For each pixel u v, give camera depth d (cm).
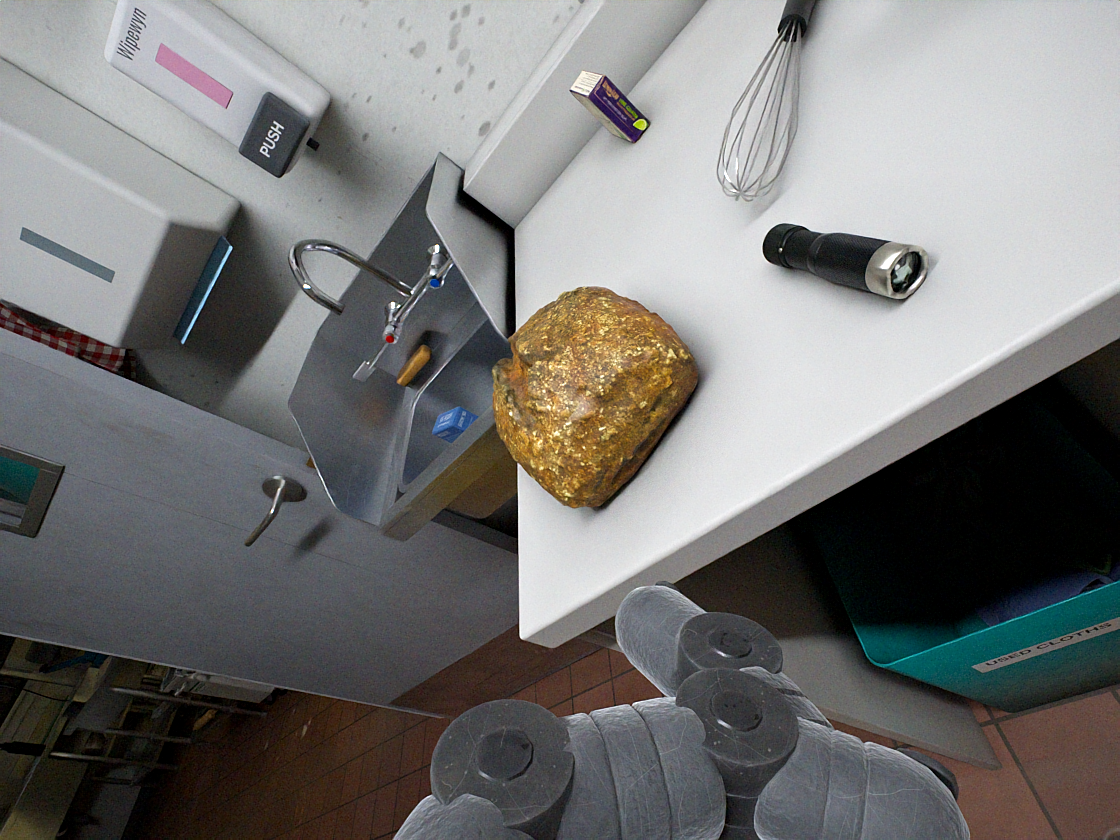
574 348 35.6
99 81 75.1
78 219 74.9
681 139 54.1
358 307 100.3
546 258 67.5
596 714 10.1
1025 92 27.8
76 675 491.1
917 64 34.3
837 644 70.9
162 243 78.2
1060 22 28.0
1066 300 22.3
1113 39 25.5
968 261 26.2
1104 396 48.3
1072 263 22.7
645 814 8.8
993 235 25.8
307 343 107.0
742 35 53.9
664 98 61.5
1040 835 79.6
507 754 9.0
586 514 39.8
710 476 32.5
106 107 77.3
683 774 9.1
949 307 25.9
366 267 90.3
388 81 77.2
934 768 9.5
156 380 110.9
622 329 34.8
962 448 106.2
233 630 136.6
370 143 82.7
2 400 82.3
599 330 35.5
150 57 65.7
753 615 60.6
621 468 36.3
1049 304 22.7
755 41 51.3
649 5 64.8
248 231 90.8
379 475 94.9
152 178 77.3
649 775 9.0
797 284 33.9
